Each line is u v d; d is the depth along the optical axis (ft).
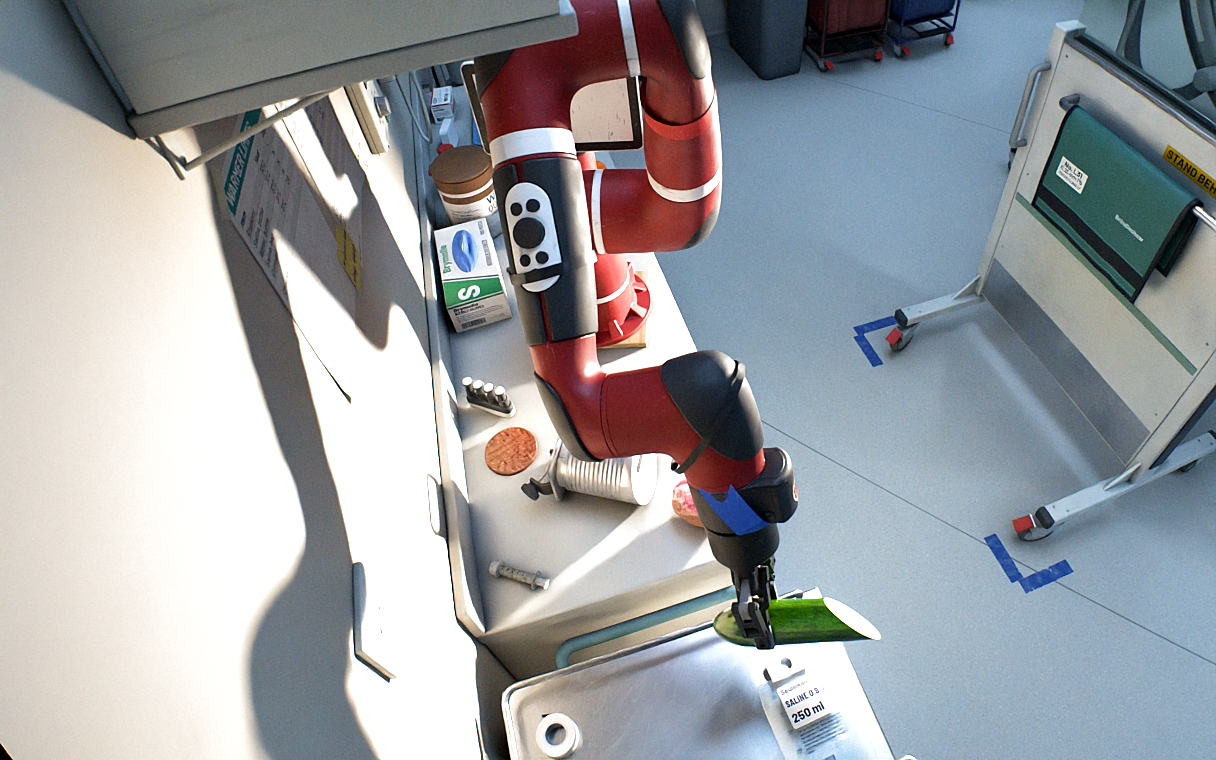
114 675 0.891
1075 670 5.270
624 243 3.472
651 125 2.782
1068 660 5.334
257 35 1.328
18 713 0.669
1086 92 5.323
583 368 2.271
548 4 1.471
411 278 4.112
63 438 0.949
